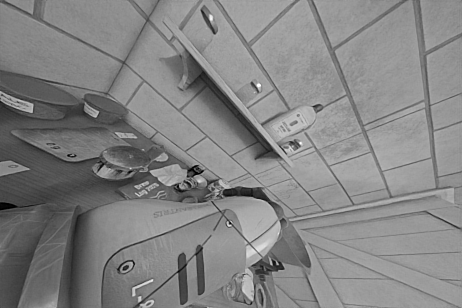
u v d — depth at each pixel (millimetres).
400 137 524
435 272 507
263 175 751
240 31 382
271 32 376
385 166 618
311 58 402
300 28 365
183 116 576
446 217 602
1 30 255
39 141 307
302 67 419
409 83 413
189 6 362
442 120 468
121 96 550
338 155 610
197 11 367
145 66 468
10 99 290
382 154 580
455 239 545
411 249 588
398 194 723
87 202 307
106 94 552
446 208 625
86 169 352
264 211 55
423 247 574
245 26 374
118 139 486
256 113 530
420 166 597
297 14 349
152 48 432
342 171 667
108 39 374
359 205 802
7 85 272
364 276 598
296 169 694
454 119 462
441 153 546
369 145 564
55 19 283
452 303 436
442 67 381
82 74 419
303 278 712
